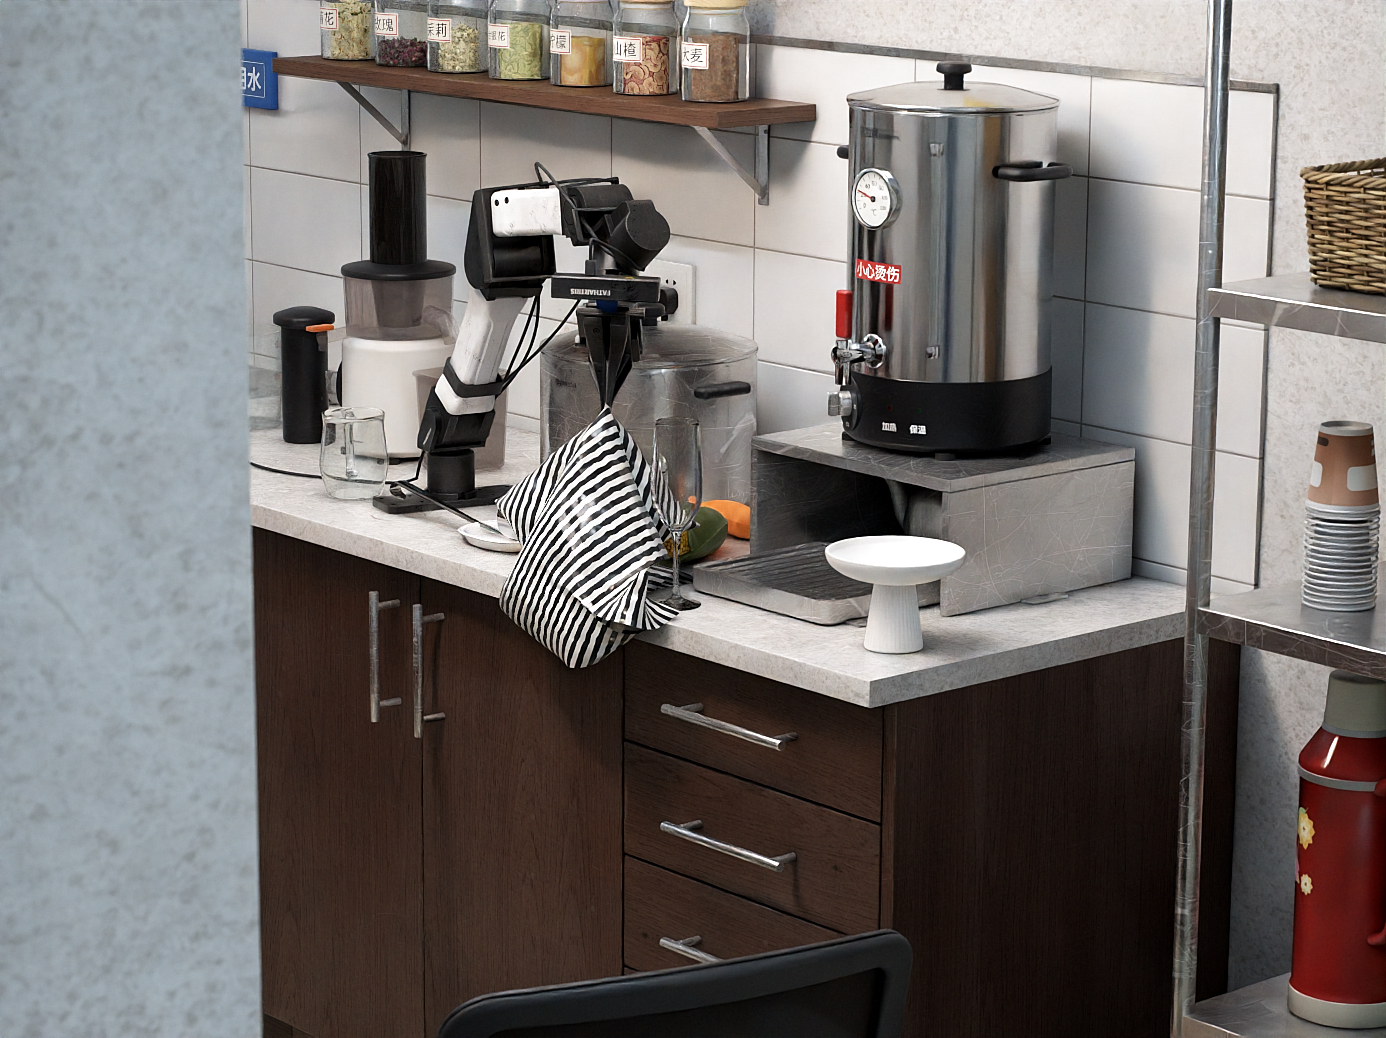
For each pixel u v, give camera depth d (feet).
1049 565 13.635
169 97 5.223
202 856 5.482
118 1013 5.428
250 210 18.497
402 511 15.060
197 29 5.235
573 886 14.089
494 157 16.850
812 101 15.109
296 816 15.564
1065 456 13.664
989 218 13.388
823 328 15.243
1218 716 13.669
